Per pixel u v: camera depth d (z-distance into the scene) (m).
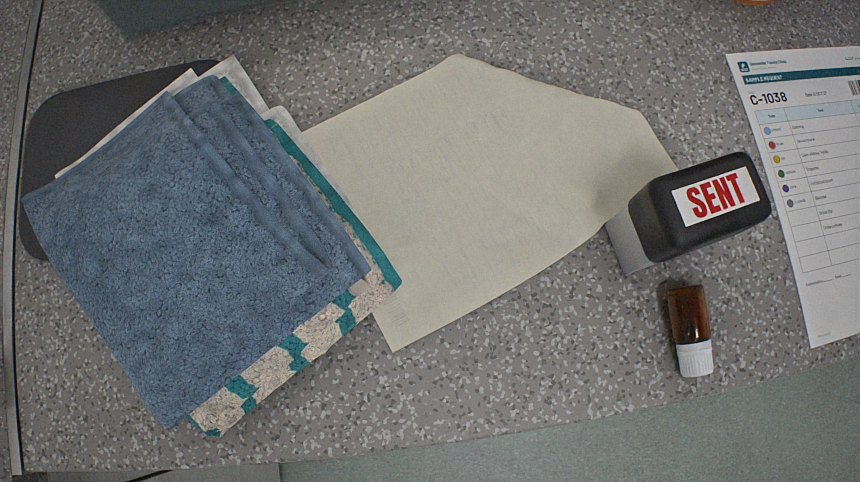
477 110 0.353
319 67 0.363
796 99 0.359
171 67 0.359
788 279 0.331
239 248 0.286
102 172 0.302
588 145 0.349
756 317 0.326
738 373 0.318
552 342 0.323
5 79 0.366
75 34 0.373
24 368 0.317
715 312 0.326
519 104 0.347
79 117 0.352
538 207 0.340
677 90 0.359
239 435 0.311
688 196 0.254
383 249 0.334
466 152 0.347
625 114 0.346
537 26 0.369
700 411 1.181
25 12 0.379
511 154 0.347
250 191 0.291
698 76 0.362
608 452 1.164
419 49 0.365
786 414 1.175
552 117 0.346
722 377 0.318
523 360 0.321
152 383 0.271
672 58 0.365
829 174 0.346
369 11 0.372
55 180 0.310
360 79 0.360
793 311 0.326
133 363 0.275
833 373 1.194
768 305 0.327
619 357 0.321
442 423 0.313
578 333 0.324
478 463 1.161
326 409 0.315
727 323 0.325
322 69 0.362
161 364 0.272
